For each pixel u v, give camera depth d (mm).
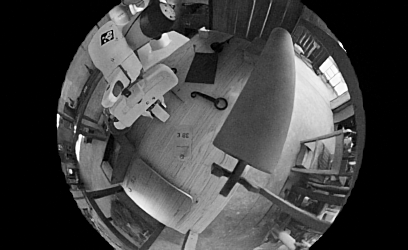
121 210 724
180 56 371
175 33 598
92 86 459
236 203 1009
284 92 103
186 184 262
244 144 92
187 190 258
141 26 89
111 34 51
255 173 1094
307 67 1606
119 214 690
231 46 388
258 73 126
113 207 709
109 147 265
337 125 1065
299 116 1258
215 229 907
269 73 114
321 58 1148
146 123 303
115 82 116
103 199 859
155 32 121
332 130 1193
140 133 295
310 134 1188
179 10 1071
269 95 102
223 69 348
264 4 142
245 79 338
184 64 357
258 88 112
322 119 1253
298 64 1585
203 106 313
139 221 716
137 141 289
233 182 108
